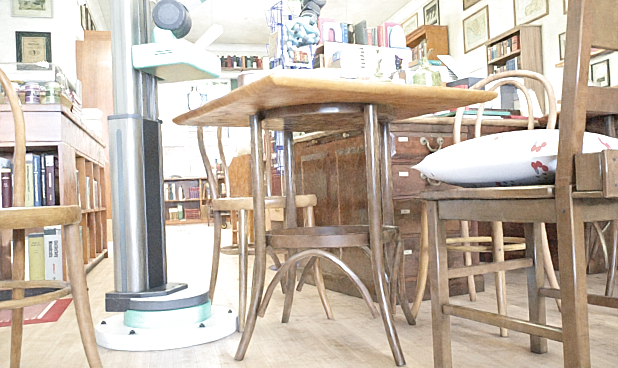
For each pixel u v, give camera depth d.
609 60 5.257
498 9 6.951
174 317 1.821
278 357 1.593
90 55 6.965
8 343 1.890
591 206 1.069
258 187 1.619
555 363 1.435
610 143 1.236
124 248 1.885
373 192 1.536
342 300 2.398
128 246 1.881
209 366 1.535
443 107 1.727
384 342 1.703
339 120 1.701
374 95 1.459
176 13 1.903
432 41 8.097
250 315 1.597
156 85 2.045
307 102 1.525
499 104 3.252
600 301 1.362
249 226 5.008
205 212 10.585
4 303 1.128
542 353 1.522
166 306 1.822
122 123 1.891
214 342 1.789
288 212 1.949
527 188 1.101
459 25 7.871
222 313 2.004
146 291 1.884
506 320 1.180
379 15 9.792
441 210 1.349
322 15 9.659
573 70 1.017
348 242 1.538
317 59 3.897
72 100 3.270
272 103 1.517
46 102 2.781
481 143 1.258
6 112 2.714
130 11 1.914
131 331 1.746
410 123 2.314
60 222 1.216
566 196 1.037
